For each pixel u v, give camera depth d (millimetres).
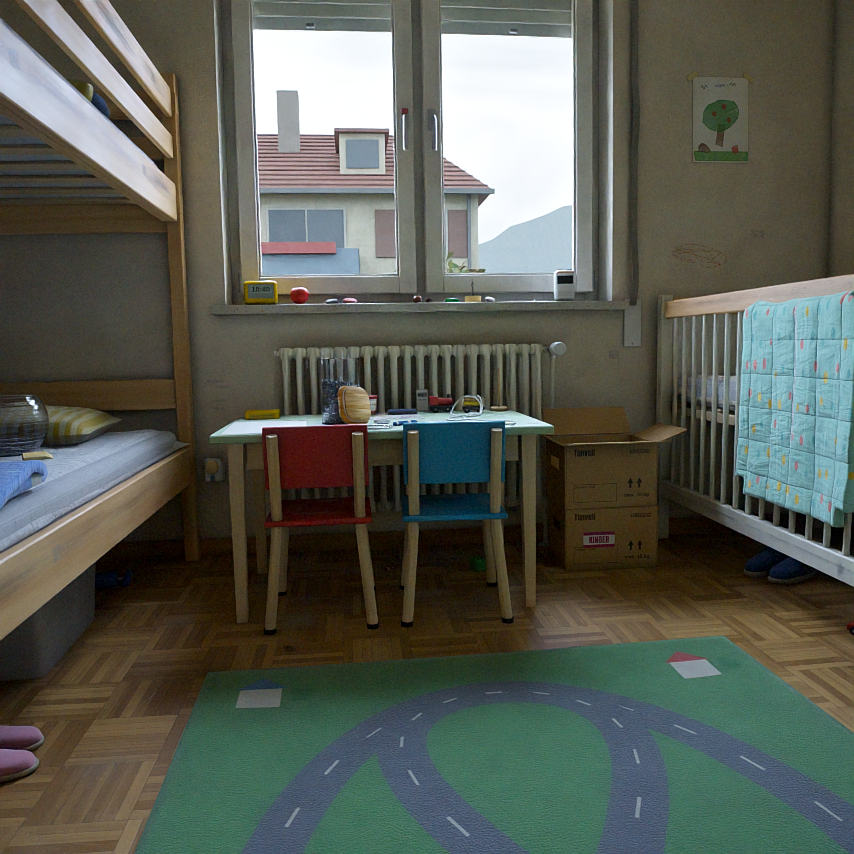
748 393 1924
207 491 2448
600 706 1372
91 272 2331
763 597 1957
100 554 1514
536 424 1878
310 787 1132
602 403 2563
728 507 2098
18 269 2306
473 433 1791
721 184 2524
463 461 1805
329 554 2458
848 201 2475
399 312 2438
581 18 2490
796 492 1731
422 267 2582
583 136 2535
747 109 2502
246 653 1660
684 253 2536
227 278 2436
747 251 2560
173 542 2442
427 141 2480
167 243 2347
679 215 2520
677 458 2564
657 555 2240
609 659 1568
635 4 2411
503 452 1806
